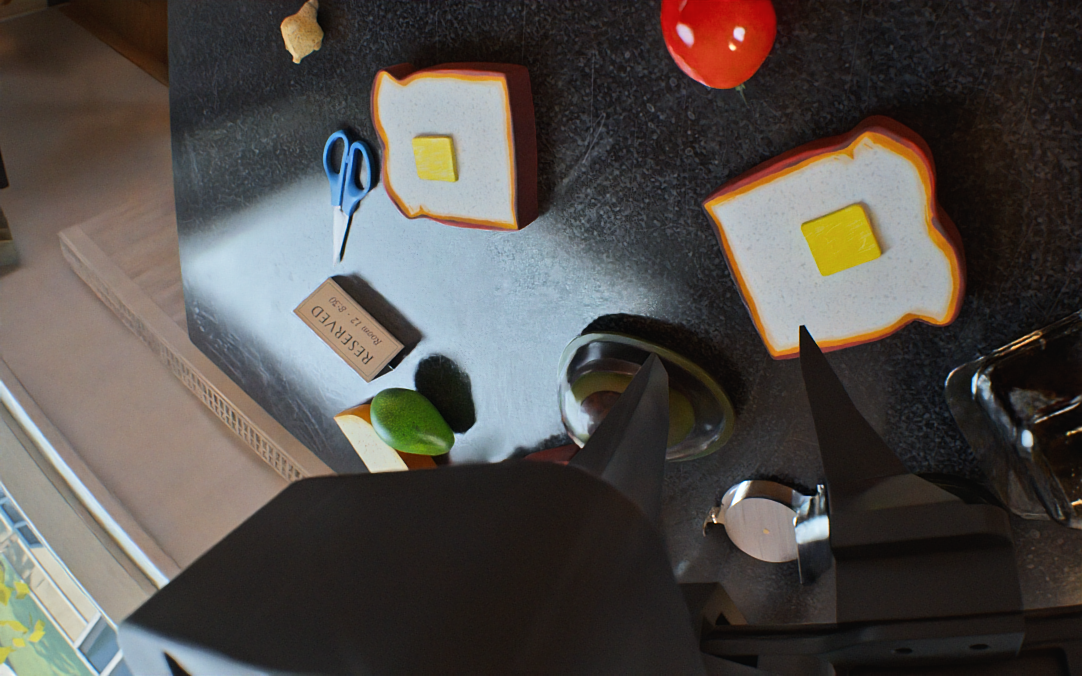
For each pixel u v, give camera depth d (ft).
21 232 4.052
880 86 0.912
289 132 1.740
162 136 5.248
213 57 1.755
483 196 1.384
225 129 1.901
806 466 1.375
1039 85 0.771
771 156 1.078
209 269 2.425
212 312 2.603
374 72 1.462
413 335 1.903
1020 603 0.251
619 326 1.468
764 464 1.438
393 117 1.401
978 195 0.906
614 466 0.510
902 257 0.962
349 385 2.259
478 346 1.769
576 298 1.494
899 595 0.288
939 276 0.941
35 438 3.341
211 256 2.362
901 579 0.293
